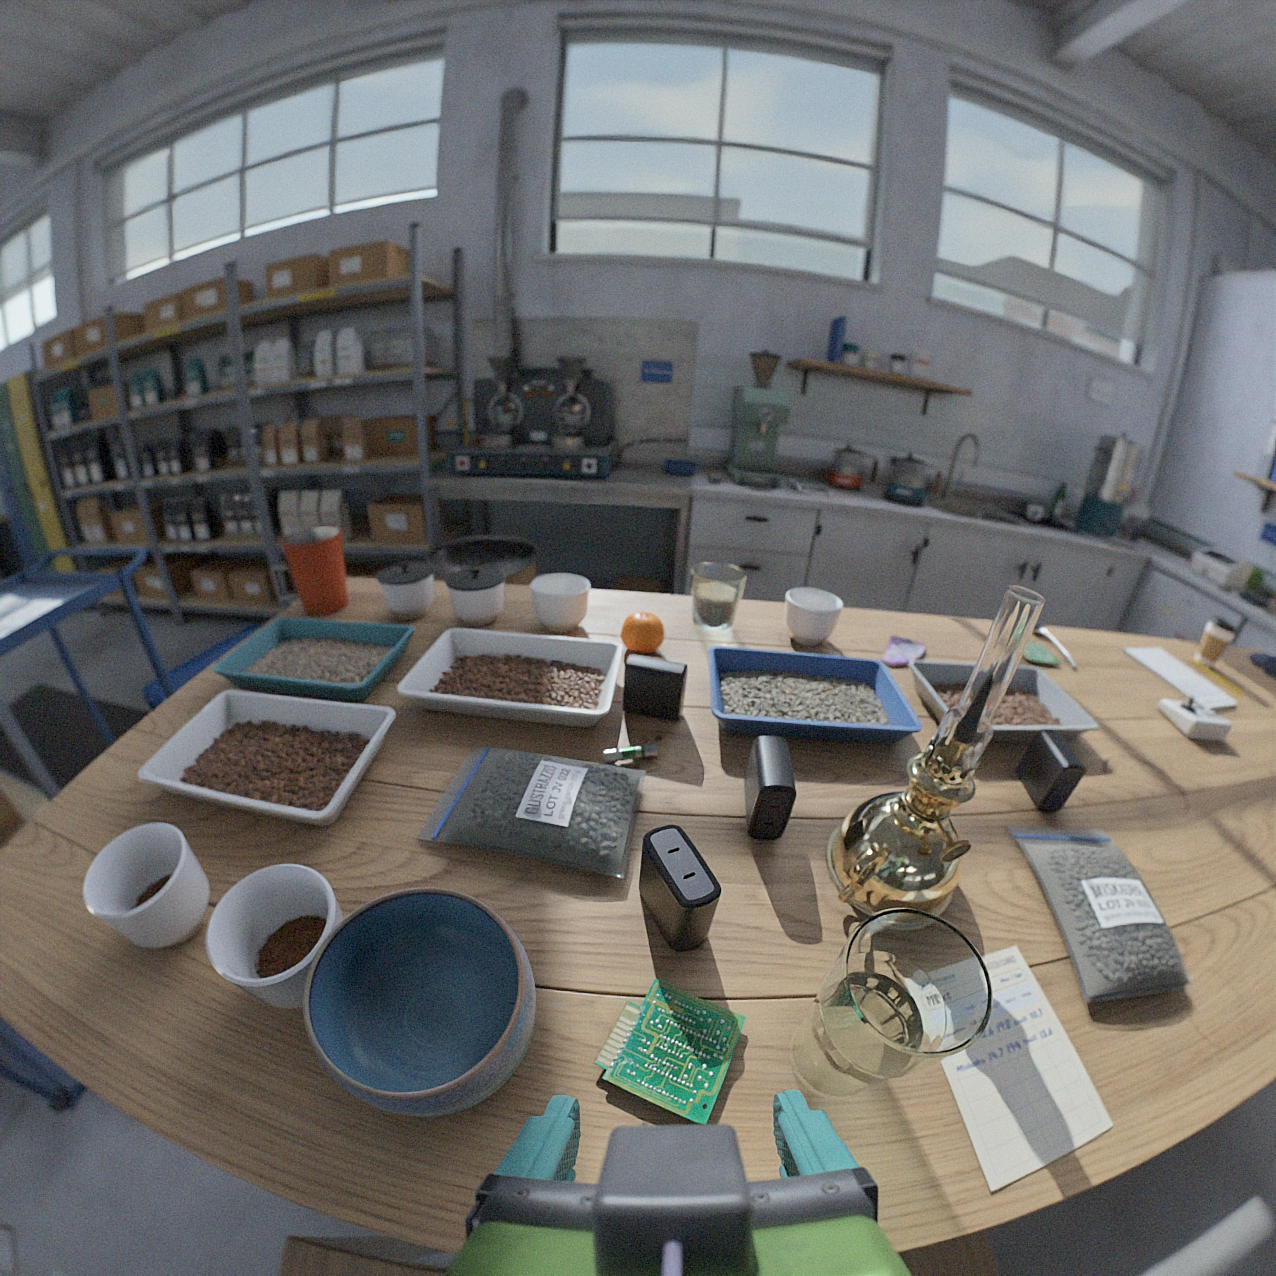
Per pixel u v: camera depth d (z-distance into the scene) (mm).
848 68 1389
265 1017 210
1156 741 489
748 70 1447
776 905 325
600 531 2534
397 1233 126
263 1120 157
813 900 328
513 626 691
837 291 1899
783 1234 61
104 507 2128
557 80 1525
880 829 321
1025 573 1906
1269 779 396
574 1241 62
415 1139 171
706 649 663
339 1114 173
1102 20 720
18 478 1896
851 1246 53
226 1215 397
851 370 1847
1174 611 1637
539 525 2529
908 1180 155
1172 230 1423
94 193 1428
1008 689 585
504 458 1825
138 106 1167
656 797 420
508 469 1847
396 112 1539
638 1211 58
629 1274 50
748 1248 52
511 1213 70
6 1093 347
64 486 2067
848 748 488
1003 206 1632
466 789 411
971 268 1818
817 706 532
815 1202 71
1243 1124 399
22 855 236
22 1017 136
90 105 1079
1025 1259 375
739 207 1797
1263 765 421
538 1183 83
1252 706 562
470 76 1425
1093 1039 201
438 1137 175
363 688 489
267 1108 163
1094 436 2068
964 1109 183
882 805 337
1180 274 1529
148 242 1709
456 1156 168
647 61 1447
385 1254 231
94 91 1033
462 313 2011
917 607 2020
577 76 1490
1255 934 223
